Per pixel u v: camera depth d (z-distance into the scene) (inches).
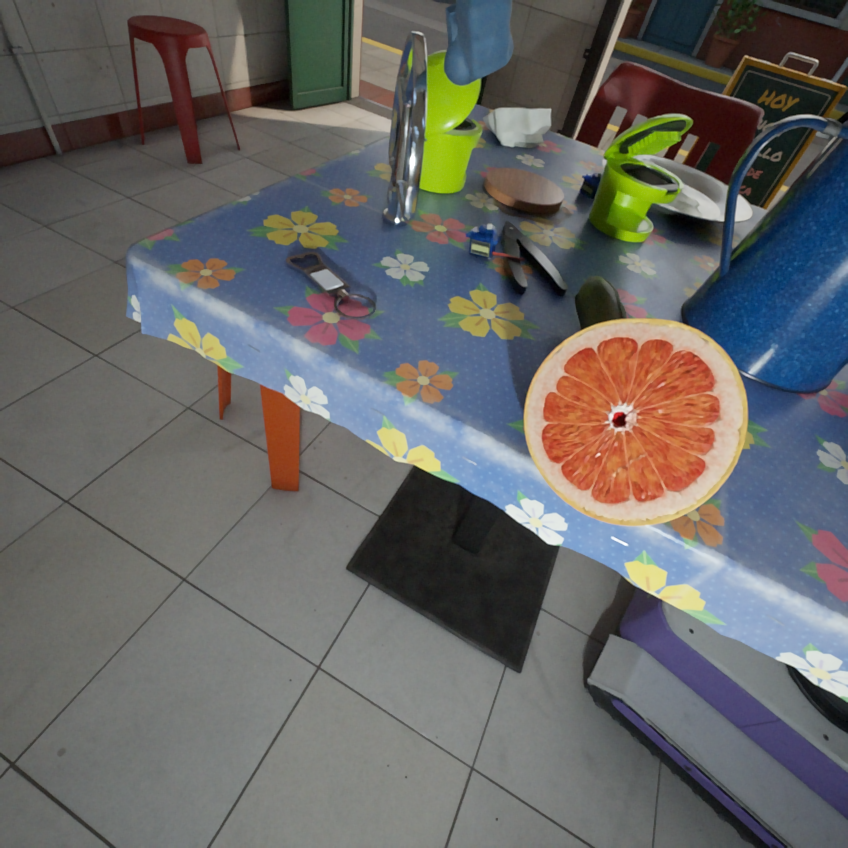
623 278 17.77
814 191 12.42
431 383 11.81
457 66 13.00
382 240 16.20
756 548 10.25
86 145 76.37
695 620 30.23
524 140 25.94
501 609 37.44
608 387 9.25
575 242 19.12
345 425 13.00
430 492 43.64
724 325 14.81
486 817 28.80
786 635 10.33
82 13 68.00
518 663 34.93
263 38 97.68
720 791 29.92
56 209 63.02
